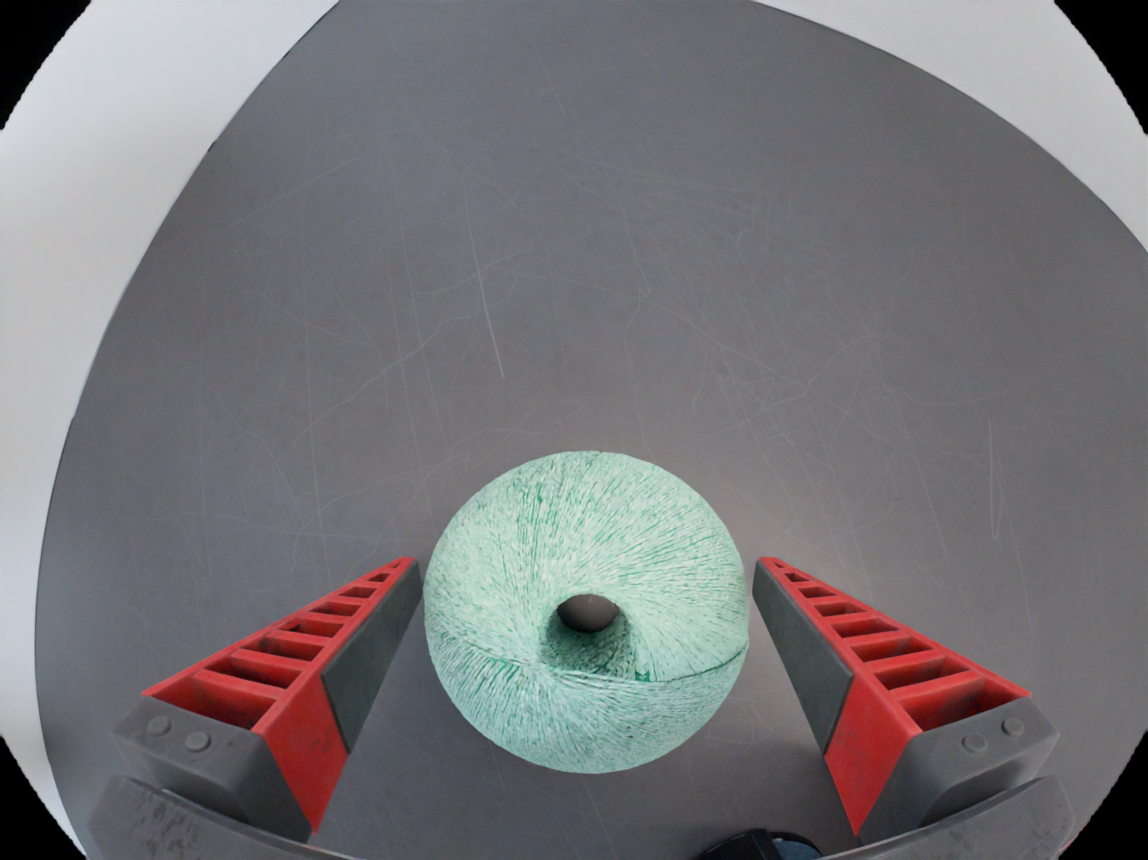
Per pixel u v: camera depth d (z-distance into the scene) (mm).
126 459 199
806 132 216
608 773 163
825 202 206
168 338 211
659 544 122
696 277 200
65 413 201
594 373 194
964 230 201
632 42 234
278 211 221
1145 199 157
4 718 112
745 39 233
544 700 113
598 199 210
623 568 117
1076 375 182
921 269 197
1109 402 177
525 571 120
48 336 174
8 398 152
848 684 78
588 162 215
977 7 152
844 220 204
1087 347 185
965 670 70
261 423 197
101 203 180
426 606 137
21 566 172
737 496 182
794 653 104
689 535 127
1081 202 205
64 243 165
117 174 182
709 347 194
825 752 82
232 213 224
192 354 207
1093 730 138
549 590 118
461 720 169
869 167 210
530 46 237
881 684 71
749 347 193
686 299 198
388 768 166
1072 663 152
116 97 151
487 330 200
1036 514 171
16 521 168
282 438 195
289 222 219
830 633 91
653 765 162
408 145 224
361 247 212
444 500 187
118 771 162
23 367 160
